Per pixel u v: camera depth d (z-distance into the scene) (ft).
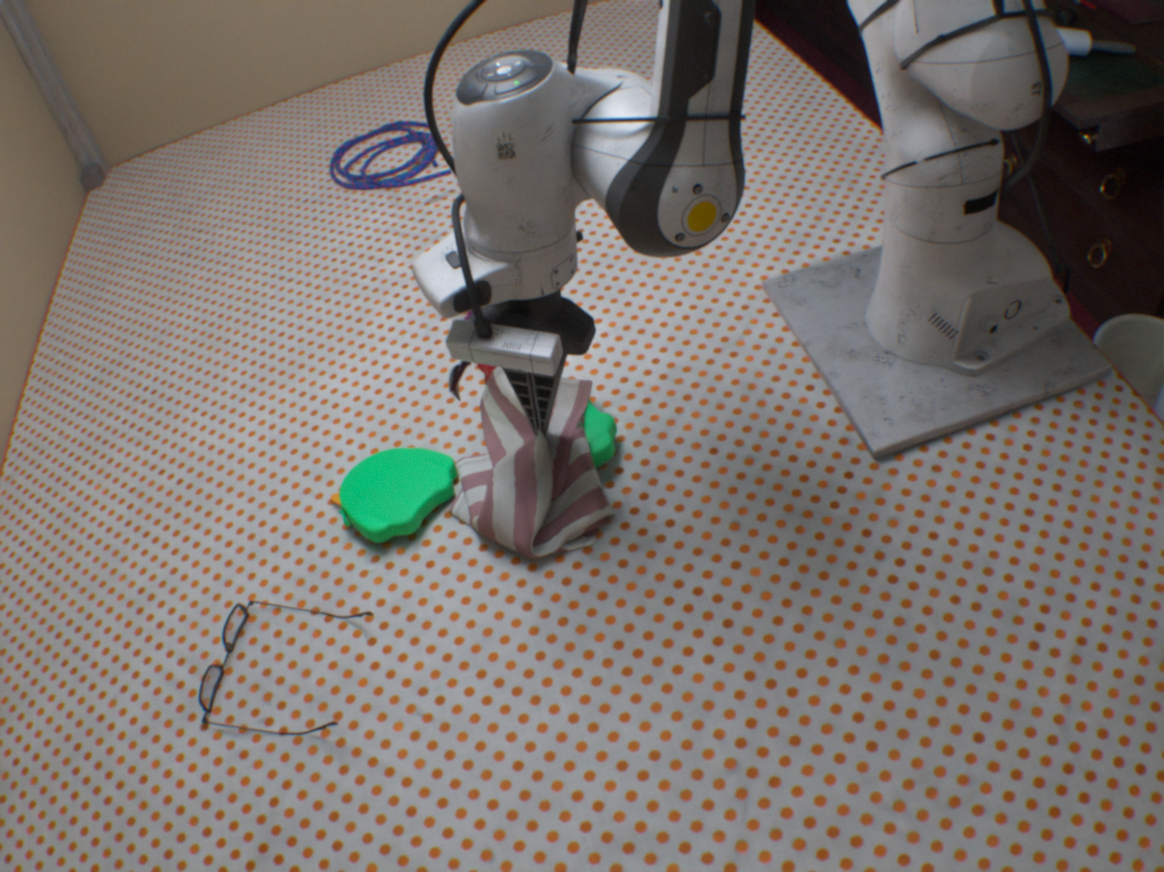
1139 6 5.602
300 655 2.715
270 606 2.866
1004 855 1.901
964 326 2.773
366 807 2.336
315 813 2.348
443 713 2.491
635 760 2.288
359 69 5.619
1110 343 5.839
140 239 4.775
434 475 2.993
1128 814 1.875
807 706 2.286
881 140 3.949
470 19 5.562
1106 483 2.516
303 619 2.806
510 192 2.129
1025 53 1.938
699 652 2.462
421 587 2.801
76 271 4.719
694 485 2.854
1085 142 4.928
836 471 2.774
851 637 2.391
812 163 3.918
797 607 2.490
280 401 3.547
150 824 2.399
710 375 3.161
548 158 2.102
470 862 2.182
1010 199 7.672
